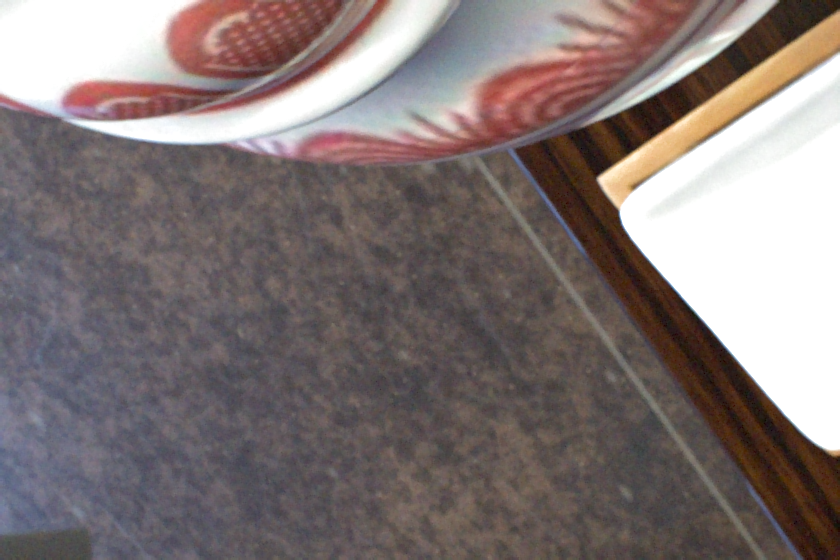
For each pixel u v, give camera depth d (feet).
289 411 6.376
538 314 5.808
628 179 1.740
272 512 6.631
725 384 1.953
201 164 6.022
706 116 1.679
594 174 1.894
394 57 0.928
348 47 0.927
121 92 0.884
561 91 1.046
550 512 6.160
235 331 6.298
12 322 6.675
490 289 5.831
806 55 1.614
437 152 1.106
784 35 1.745
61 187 6.289
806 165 1.710
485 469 6.176
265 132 0.980
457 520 6.326
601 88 1.058
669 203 1.694
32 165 6.292
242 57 0.877
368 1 0.902
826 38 1.599
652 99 1.829
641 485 5.969
